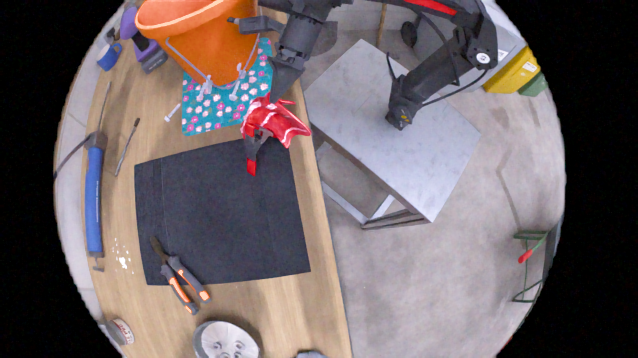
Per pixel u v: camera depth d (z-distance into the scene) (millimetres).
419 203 607
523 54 918
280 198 525
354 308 1313
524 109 1598
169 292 484
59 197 386
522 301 1068
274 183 531
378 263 1365
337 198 1296
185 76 588
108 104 581
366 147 635
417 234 1396
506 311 1257
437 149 636
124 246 501
